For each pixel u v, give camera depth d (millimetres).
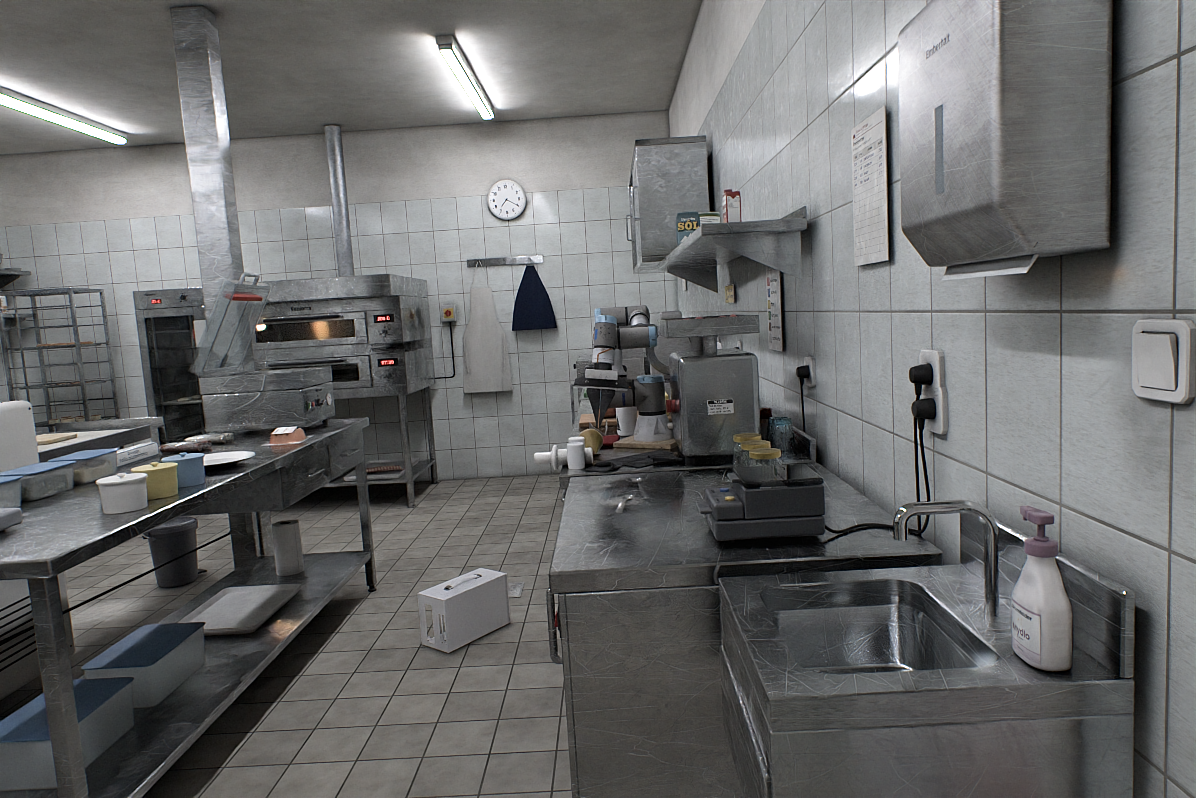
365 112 5622
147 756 2072
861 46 1674
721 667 1249
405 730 2514
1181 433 799
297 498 2957
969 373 1262
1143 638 877
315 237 6240
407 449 5511
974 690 867
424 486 6245
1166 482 825
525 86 5230
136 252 6273
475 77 4943
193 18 3637
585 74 5048
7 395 6314
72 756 1699
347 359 5384
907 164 1102
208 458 2745
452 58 4370
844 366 1932
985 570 1055
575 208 6187
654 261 3967
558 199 6182
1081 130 853
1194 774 810
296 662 3080
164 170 6199
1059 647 883
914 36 1052
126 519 1943
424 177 6177
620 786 1385
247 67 4518
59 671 1676
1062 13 840
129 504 2024
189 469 2317
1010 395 1137
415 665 2987
